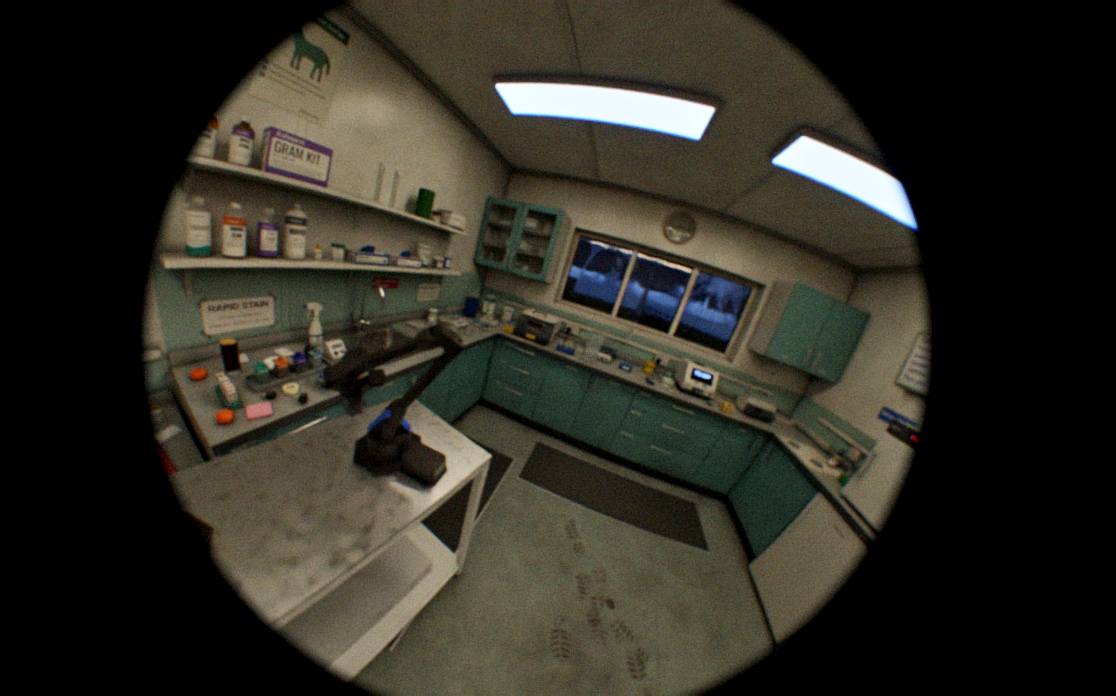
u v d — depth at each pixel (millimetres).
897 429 772
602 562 1283
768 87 644
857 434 1301
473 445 818
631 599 1082
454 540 1212
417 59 1000
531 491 1704
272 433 659
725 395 2259
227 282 740
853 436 1329
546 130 1567
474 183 2046
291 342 1069
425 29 787
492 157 2120
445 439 805
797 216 1422
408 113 1202
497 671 687
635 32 646
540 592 1055
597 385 2093
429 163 1519
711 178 1487
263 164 637
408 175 1411
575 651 809
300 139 699
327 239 1107
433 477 615
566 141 1654
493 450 2003
